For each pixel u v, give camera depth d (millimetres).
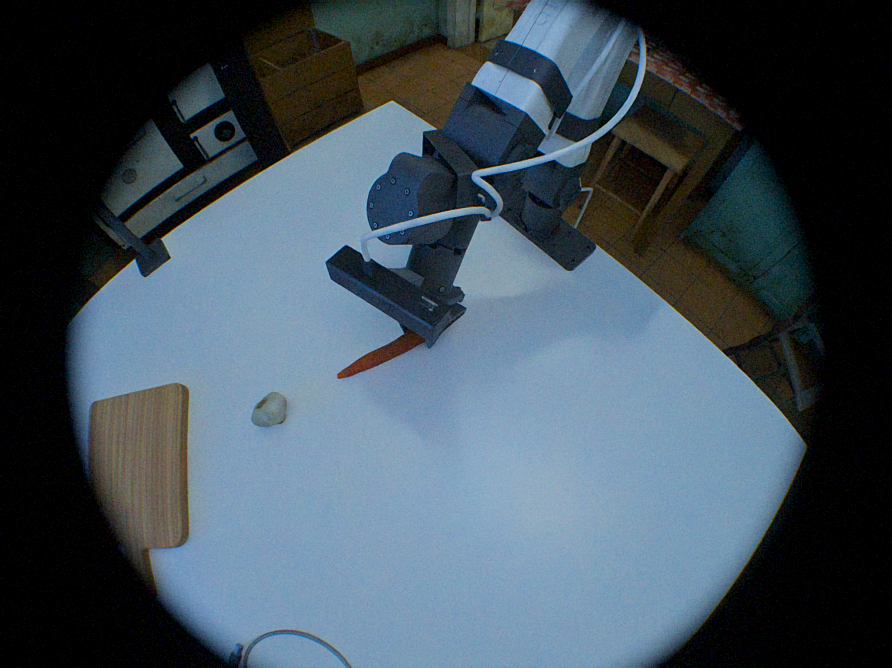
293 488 403
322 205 574
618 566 365
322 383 453
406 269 335
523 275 514
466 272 517
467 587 361
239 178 1765
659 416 431
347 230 551
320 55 1520
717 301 1438
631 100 230
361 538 382
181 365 465
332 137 646
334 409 440
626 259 1522
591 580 360
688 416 430
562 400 441
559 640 337
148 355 471
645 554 368
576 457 414
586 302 496
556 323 483
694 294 1452
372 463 414
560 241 526
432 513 392
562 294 501
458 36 2190
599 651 329
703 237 1423
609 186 1701
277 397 413
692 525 378
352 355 468
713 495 390
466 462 413
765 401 434
